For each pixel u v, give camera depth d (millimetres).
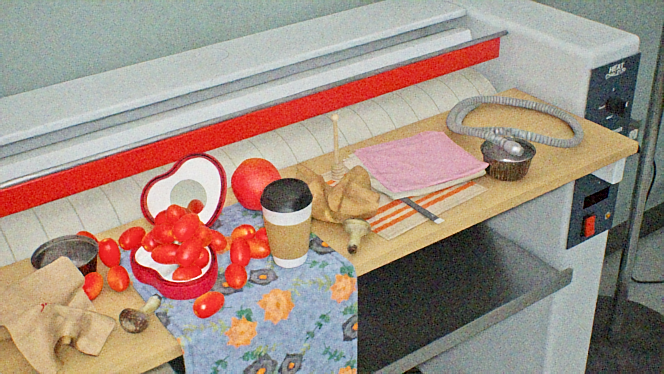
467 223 1183
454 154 1308
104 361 941
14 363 943
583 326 1752
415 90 1495
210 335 977
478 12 1583
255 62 1391
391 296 1557
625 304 2218
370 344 1444
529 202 1622
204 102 1314
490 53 1517
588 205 1562
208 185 1107
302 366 1086
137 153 1180
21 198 1108
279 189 1042
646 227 2764
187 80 1333
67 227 1161
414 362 1403
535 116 1448
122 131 1227
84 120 1239
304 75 1393
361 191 1129
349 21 1553
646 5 2266
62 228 1158
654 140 1964
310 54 1428
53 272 1014
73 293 1004
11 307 1001
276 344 1040
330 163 1324
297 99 1307
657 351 2252
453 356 2026
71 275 1026
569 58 1423
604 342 2288
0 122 1218
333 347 1108
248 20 1567
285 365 1066
